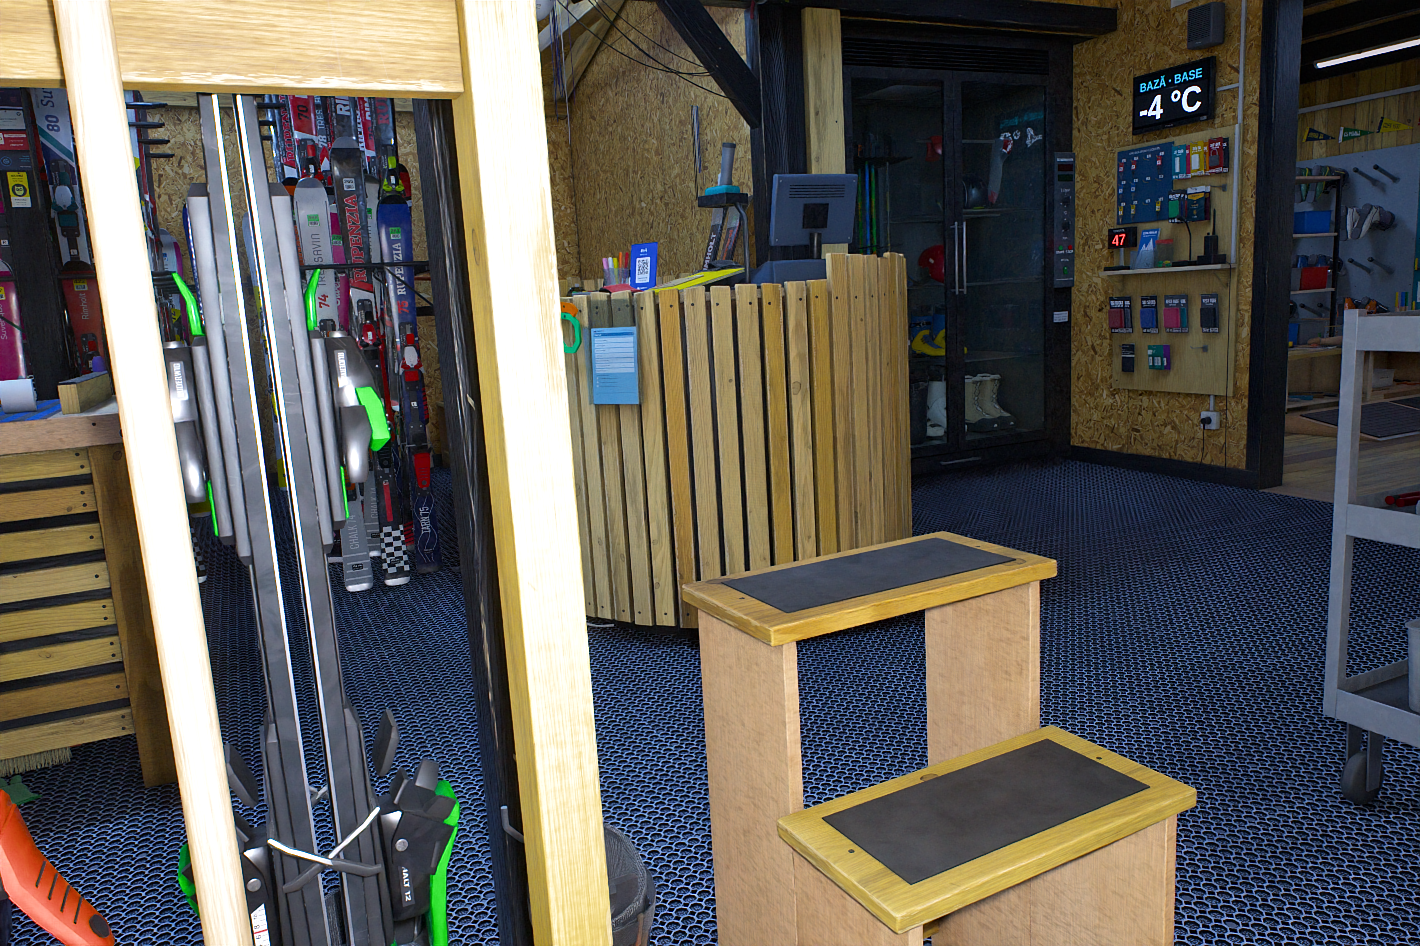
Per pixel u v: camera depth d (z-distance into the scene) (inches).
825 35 167.11
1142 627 113.12
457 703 102.83
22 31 20.66
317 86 23.15
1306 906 62.81
